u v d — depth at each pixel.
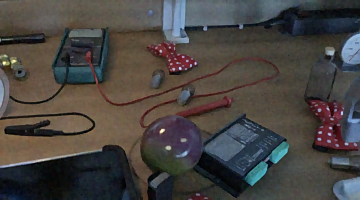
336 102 0.610
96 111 0.604
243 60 0.767
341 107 0.587
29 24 0.815
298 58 0.782
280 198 0.461
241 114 0.550
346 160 0.498
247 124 0.532
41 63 0.733
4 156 0.510
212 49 0.806
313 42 0.851
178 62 0.708
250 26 0.911
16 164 0.450
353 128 0.383
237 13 0.894
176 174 0.432
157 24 0.871
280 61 0.768
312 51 0.811
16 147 0.526
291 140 0.556
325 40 0.862
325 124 0.548
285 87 0.682
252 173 0.450
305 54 0.798
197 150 0.431
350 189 0.460
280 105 0.633
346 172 0.503
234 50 0.805
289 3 0.905
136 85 0.674
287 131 0.574
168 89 0.659
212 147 0.489
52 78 0.686
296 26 0.865
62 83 0.667
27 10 0.797
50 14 0.811
